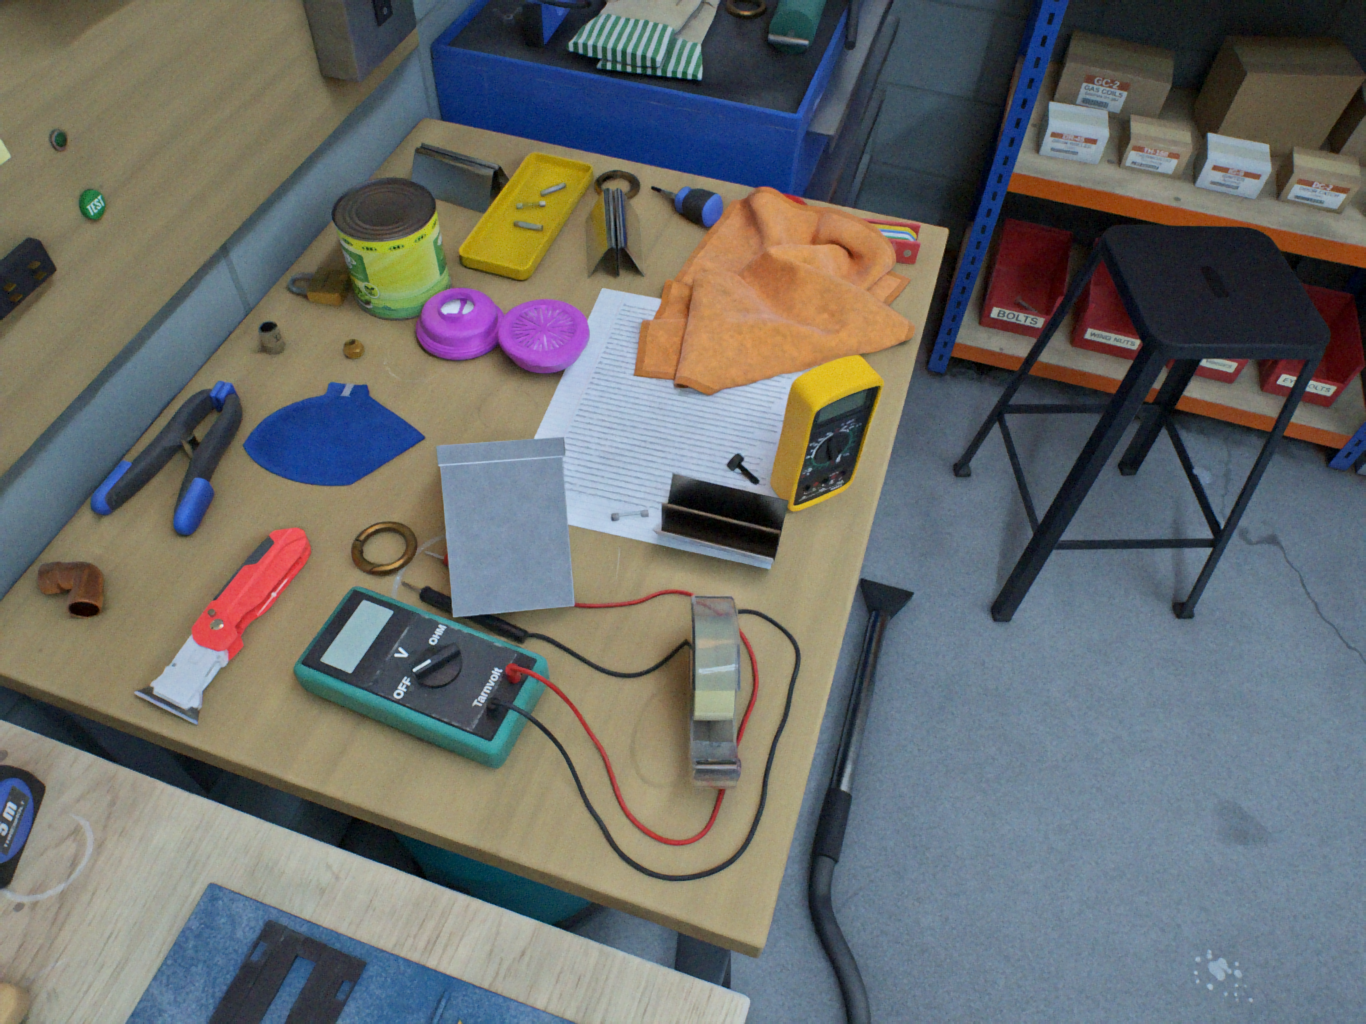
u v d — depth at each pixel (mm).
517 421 916
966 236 2392
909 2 2092
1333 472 2089
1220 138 1811
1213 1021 1433
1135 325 1420
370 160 1140
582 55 1203
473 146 1184
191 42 799
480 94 1220
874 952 1485
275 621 780
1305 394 2059
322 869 663
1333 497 2047
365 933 639
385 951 629
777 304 1004
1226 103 1829
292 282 1013
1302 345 1375
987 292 2166
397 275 953
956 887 1546
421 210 950
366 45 957
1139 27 1982
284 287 1022
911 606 1861
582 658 761
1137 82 1886
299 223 1043
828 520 853
